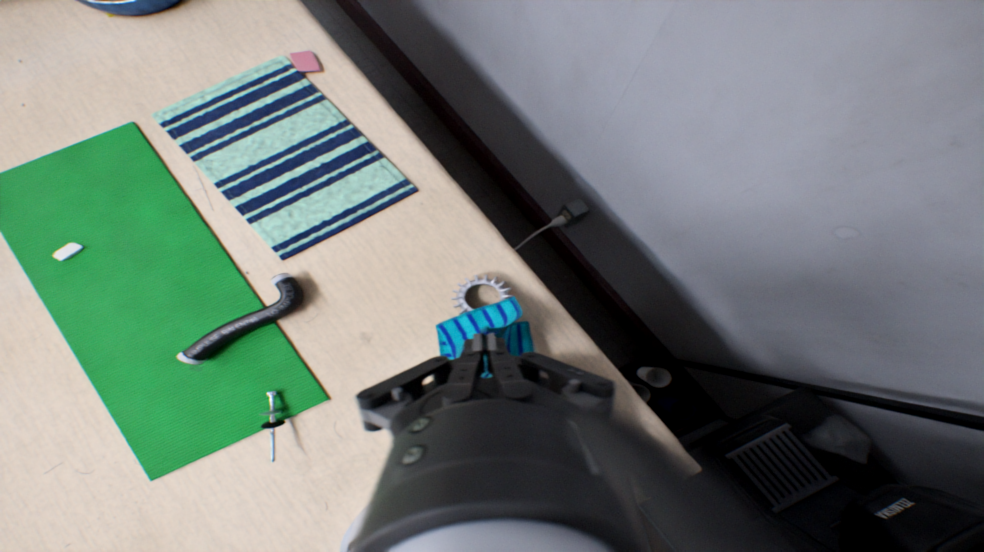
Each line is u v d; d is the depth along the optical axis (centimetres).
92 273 41.2
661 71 44.7
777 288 53.5
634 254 84.5
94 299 40.7
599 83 55.3
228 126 44.2
